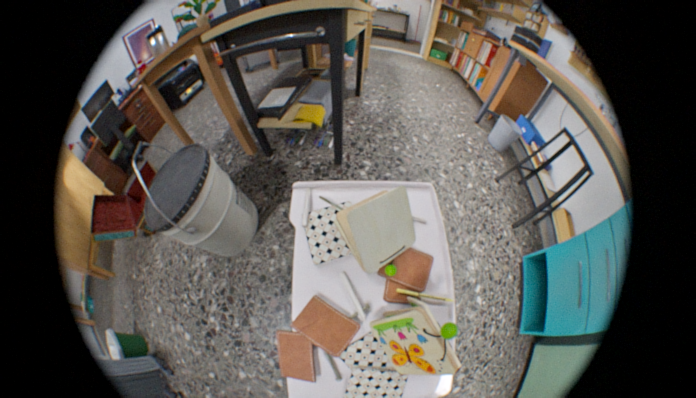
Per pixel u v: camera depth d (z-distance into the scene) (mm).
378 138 961
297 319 228
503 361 393
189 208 336
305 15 249
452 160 913
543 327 307
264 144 793
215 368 417
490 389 322
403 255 282
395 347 183
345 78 1353
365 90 1238
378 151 914
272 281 625
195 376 361
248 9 198
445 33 1475
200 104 1340
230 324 530
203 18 209
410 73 1531
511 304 536
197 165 382
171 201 331
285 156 895
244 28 260
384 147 930
